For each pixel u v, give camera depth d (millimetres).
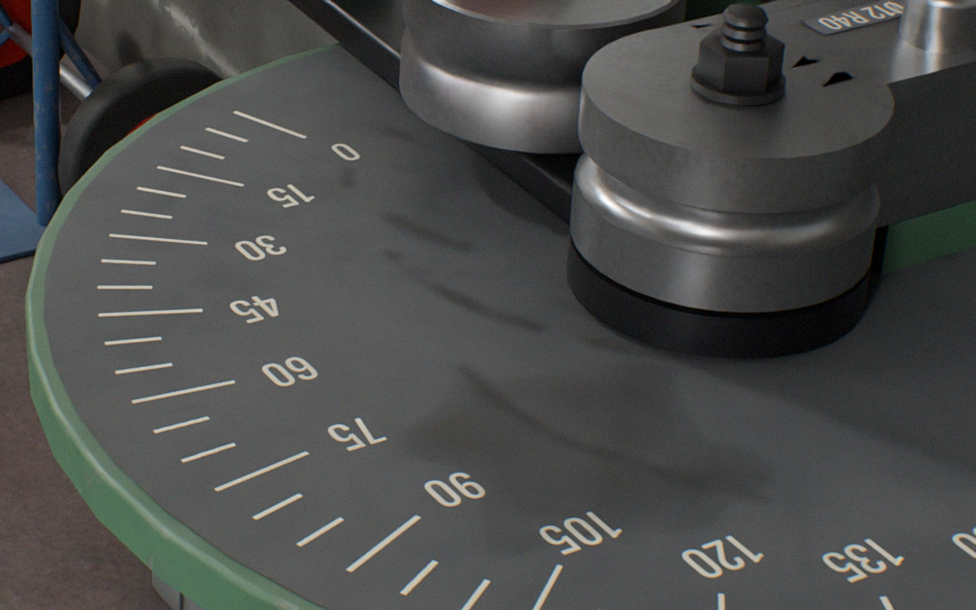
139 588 1989
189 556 584
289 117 780
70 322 670
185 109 783
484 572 578
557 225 724
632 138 644
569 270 689
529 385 648
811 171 636
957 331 678
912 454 625
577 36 706
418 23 730
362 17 814
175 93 2388
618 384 650
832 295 660
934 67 682
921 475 617
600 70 674
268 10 2459
